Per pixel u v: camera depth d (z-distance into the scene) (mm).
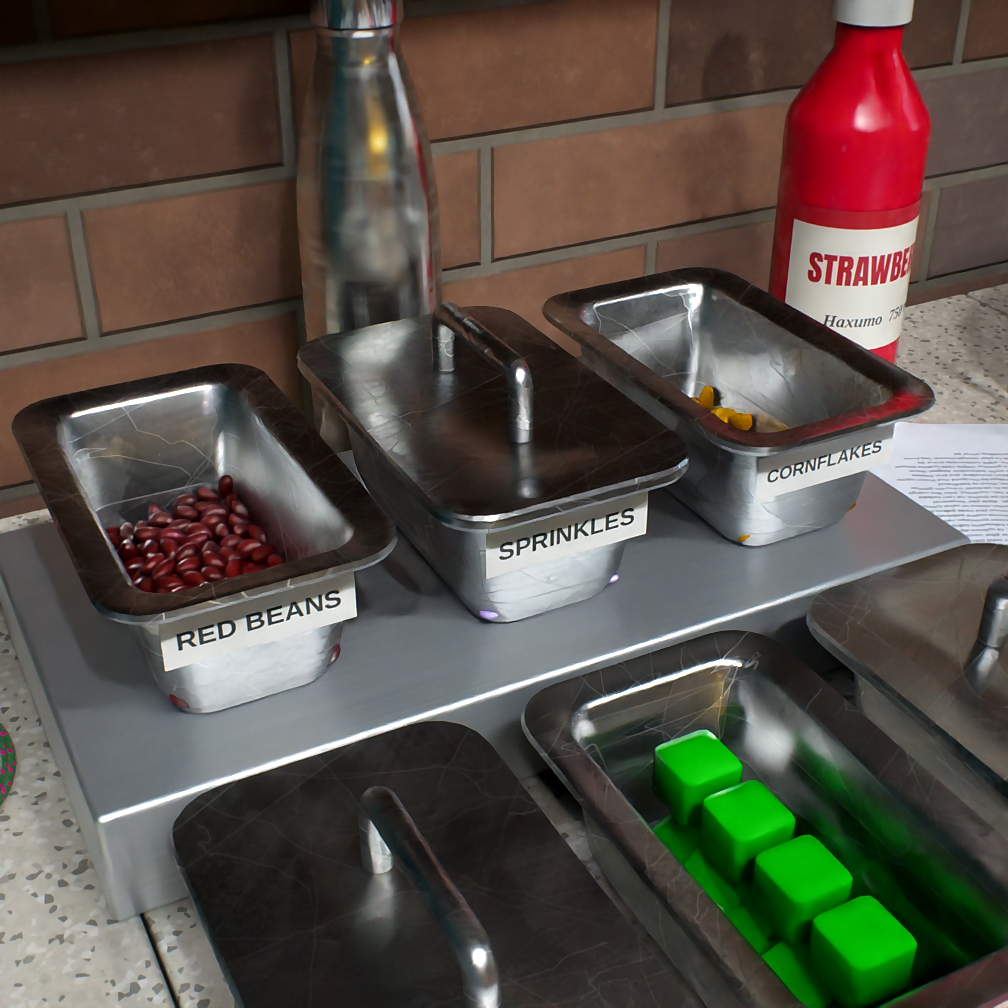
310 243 671
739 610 569
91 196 695
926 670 503
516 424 549
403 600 575
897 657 510
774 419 670
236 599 466
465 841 434
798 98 745
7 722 585
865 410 580
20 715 589
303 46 709
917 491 743
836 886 437
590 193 827
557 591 558
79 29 657
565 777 461
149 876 488
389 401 580
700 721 522
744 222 890
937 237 973
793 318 661
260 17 692
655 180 844
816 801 493
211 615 481
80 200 693
